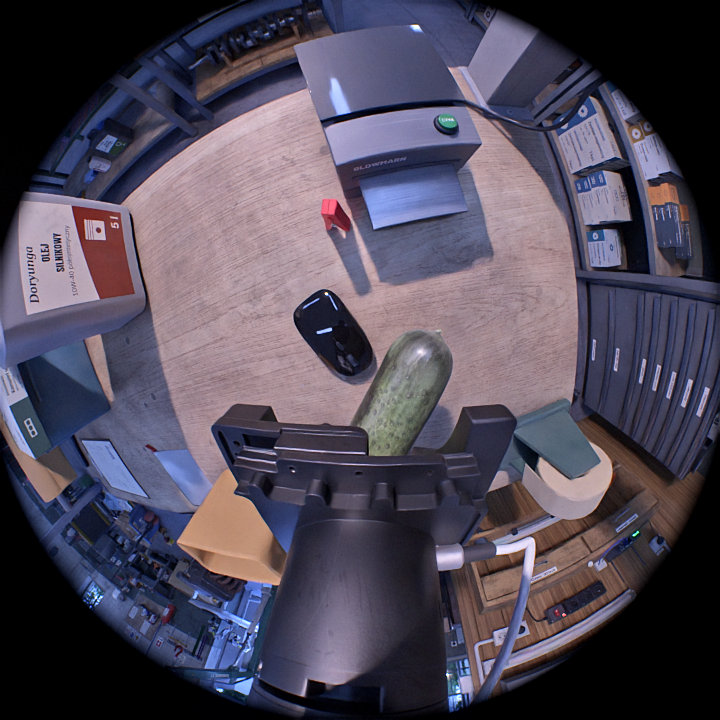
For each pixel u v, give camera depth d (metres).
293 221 0.234
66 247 0.119
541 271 0.234
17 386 0.089
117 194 0.881
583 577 0.406
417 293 0.253
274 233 0.238
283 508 0.063
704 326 0.247
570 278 0.232
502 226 0.222
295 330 0.272
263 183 0.219
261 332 0.275
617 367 0.806
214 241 0.241
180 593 2.098
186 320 0.274
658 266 0.419
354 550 0.051
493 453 0.077
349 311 0.247
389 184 0.178
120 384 0.319
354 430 0.072
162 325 0.277
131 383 0.315
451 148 0.137
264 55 0.499
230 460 0.082
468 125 0.124
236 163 0.209
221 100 0.727
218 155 0.204
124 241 0.212
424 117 0.125
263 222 0.234
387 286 0.253
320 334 0.248
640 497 0.438
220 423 0.074
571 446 0.206
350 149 0.139
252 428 0.073
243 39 0.373
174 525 2.025
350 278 0.252
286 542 0.075
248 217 0.232
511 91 0.129
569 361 0.267
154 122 0.593
